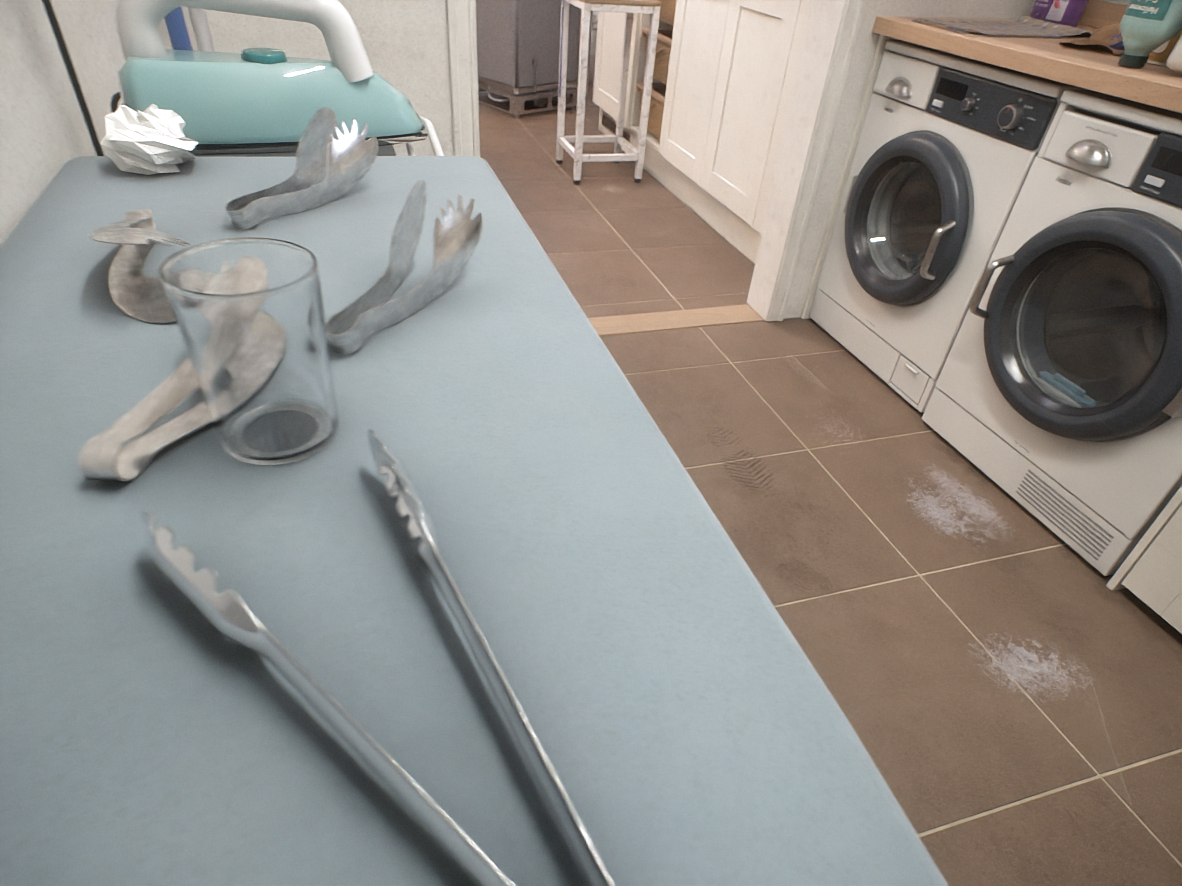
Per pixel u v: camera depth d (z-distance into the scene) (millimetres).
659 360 2193
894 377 2115
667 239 3002
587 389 413
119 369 394
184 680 247
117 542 295
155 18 681
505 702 241
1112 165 1431
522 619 278
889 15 1969
